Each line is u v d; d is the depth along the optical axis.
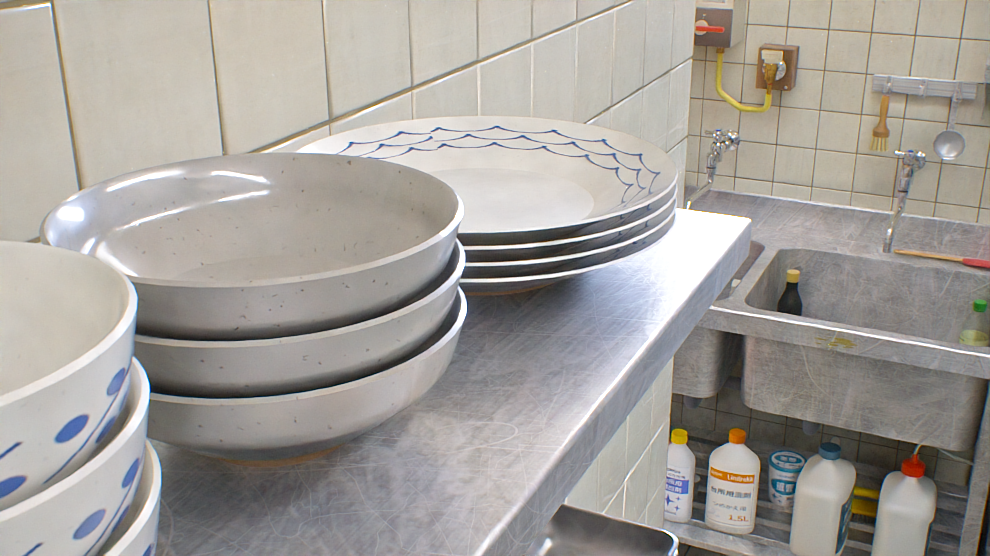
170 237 0.449
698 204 3.079
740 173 3.015
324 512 0.384
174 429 0.362
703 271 0.589
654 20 1.245
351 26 0.697
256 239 0.463
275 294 0.341
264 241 0.463
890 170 2.839
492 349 0.503
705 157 3.043
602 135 0.654
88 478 0.250
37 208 0.494
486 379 0.476
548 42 0.984
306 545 0.367
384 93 0.746
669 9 1.288
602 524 0.760
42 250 0.310
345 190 0.470
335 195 0.471
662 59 1.295
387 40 0.739
